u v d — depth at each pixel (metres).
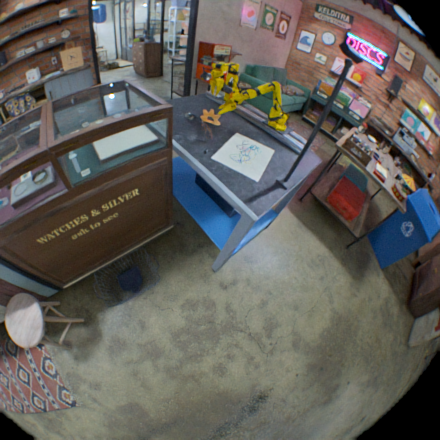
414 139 1.390
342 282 1.165
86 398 0.561
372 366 0.641
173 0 3.062
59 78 1.283
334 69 2.205
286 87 2.762
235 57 2.256
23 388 0.411
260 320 0.999
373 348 0.754
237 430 0.518
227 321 0.990
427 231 0.704
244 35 1.993
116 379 0.694
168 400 0.655
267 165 0.738
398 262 1.276
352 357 0.756
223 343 0.903
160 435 0.477
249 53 2.318
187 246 1.285
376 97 1.846
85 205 0.638
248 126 0.941
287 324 0.979
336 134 2.586
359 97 2.078
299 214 1.568
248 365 0.817
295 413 0.553
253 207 0.589
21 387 0.407
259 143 0.840
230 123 0.936
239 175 0.678
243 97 0.750
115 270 1.056
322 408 0.527
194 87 2.309
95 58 1.596
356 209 1.229
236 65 0.824
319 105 2.880
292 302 1.075
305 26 2.095
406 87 1.216
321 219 1.558
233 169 0.696
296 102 2.704
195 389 0.715
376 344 0.769
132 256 1.193
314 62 2.460
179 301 1.046
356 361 0.724
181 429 0.524
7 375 0.410
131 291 1.042
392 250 1.108
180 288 1.098
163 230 1.227
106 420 0.486
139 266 1.157
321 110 2.832
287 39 2.421
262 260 1.264
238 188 0.635
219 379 0.761
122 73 3.983
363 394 0.476
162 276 1.134
